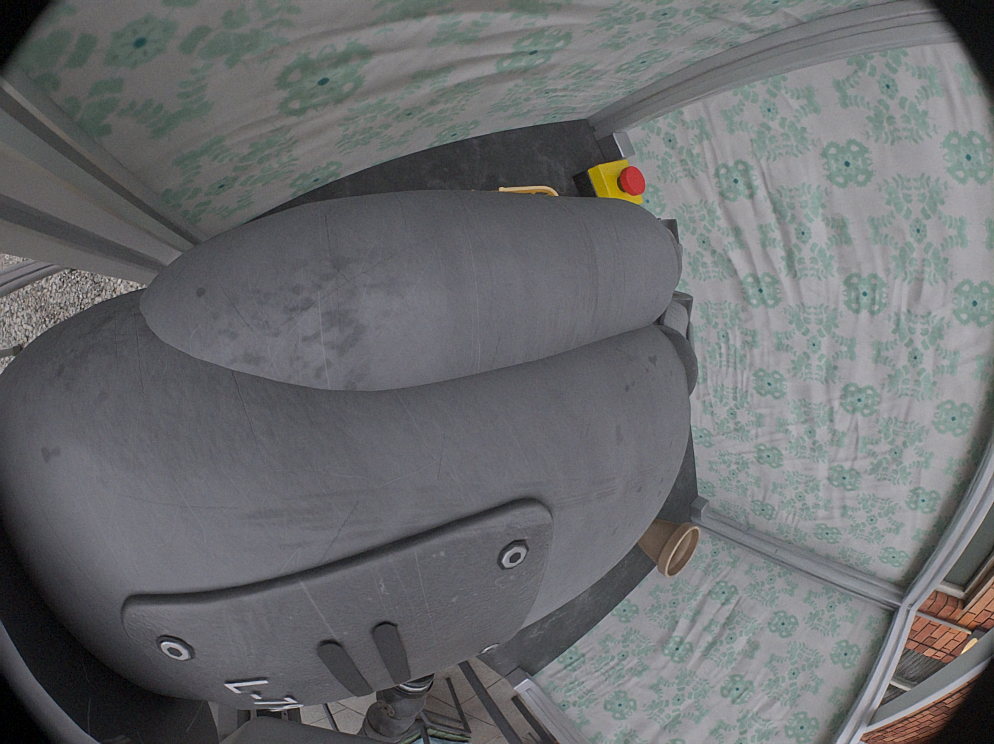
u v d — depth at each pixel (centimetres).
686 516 71.0
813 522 43.8
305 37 9.3
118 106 5.5
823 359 34.4
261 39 7.9
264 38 8.0
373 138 24.8
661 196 45.2
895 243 19.3
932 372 19.2
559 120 40.6
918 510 23.0
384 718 32.1
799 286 33.6
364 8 9.2
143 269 13.5
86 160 5.5
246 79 9.8
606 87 30.7
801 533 47.1
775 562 51.3
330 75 13.3
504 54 18.3
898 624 20.6
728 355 49.5
